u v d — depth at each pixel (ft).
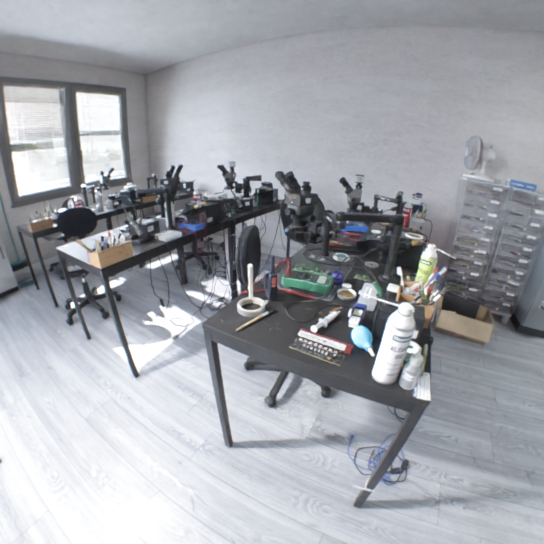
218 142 10.404
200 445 3.581
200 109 10.176
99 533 2.177
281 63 7.995
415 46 5.997
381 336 2.402
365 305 2.662
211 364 2.821
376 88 7.048
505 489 2.629
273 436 3.822
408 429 1.903
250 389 4.723
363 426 3.973
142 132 11.749
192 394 4.508
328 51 7.172
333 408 4.346
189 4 5.321
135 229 4.948
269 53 8.009
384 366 1.857
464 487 2.793
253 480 3.131
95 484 2.725
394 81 6.718
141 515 2.491
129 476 2.943
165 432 3.714
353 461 3.375
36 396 3.840
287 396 4.600
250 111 9.250
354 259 4.301
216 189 11.344
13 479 2.444
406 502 2.744
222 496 2.883
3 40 4.893
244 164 10.251
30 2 3.794
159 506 2.642
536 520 2.151
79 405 3.886
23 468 2.626
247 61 8.470
